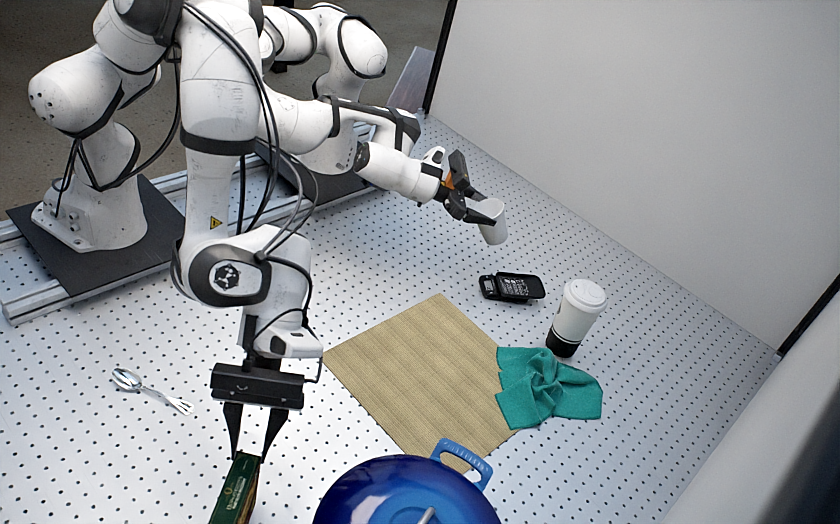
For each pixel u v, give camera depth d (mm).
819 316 1413
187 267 900
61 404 1113
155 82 1261
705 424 1415
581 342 1524
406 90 2563
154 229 1420
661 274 1805
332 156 1704
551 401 1326
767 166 1535
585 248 1823
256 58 916
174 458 1086
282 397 911
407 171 1434
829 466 151
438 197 1487
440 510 1021
